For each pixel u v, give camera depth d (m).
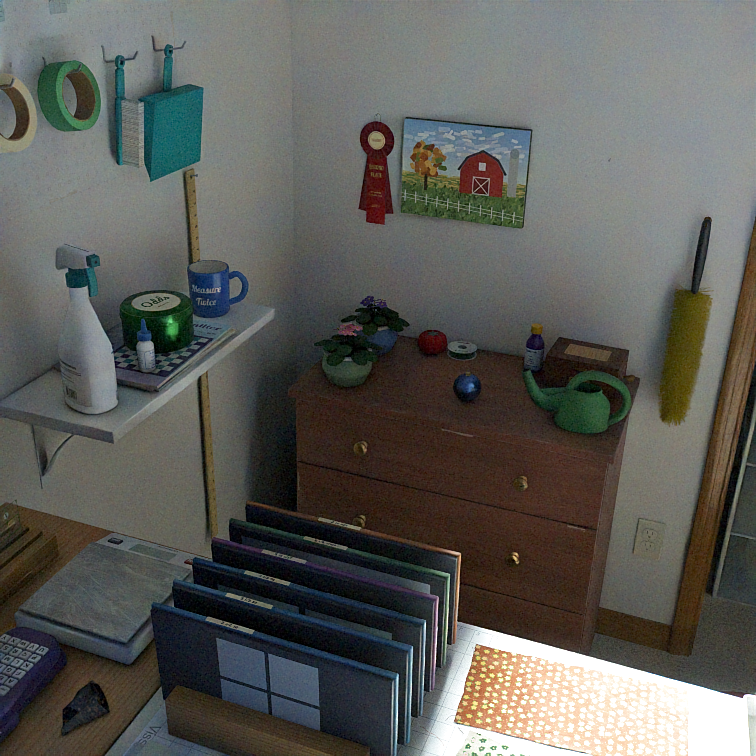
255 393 2.500
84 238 1.723
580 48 2.095
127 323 1.717
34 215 1.589
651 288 2.252
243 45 2.123
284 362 2.636
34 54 1.492
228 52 2.069
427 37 2.206
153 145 1.763
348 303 2.569
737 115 2.035
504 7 2.118
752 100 2.012
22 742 1.167
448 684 1.247
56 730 1.185
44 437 1.711
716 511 2.414
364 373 2.238
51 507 1.775
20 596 1.408
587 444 2.040
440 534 2.263
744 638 2.689
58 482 1.781
